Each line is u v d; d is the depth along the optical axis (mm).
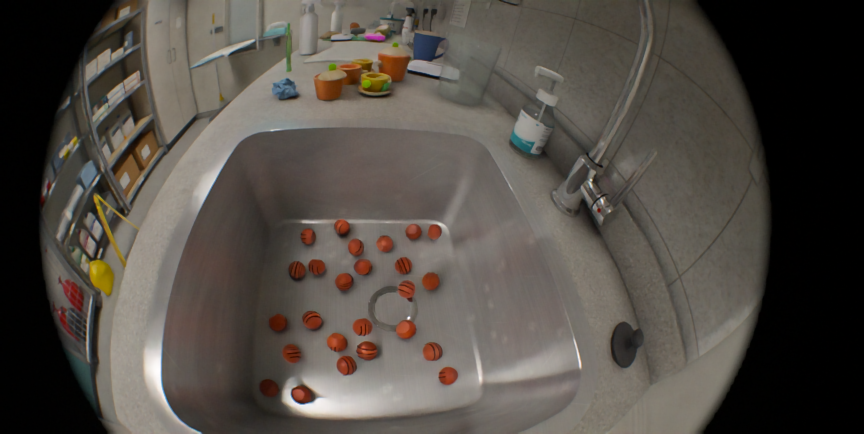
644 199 196
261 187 359
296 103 368
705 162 83
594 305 190
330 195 415
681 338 95
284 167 355
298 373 274
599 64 223
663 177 160
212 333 186
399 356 319
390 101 406
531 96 421
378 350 321
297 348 283
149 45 619
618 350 145
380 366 305
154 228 164
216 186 228
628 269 208
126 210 975
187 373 118
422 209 472
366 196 429
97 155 474
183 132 1804
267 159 335
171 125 1490
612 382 129
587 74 257
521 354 235
